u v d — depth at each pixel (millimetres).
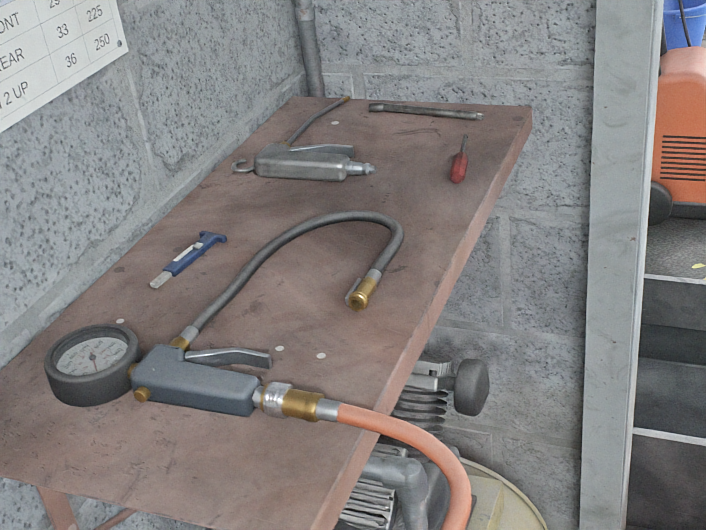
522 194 1208
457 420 1481
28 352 757
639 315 1325
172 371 671
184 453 631
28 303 766
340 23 1170
